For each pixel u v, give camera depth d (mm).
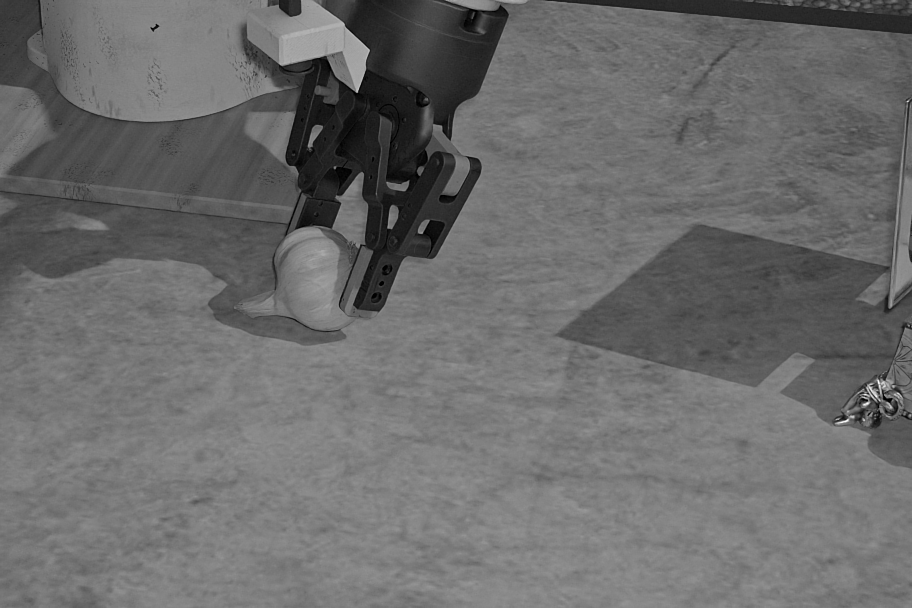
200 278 1116
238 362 1054
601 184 1185
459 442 998
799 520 948
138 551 939
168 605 910
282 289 1053
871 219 1150
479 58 1007
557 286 1103
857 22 1345
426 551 936
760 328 1069
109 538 947
